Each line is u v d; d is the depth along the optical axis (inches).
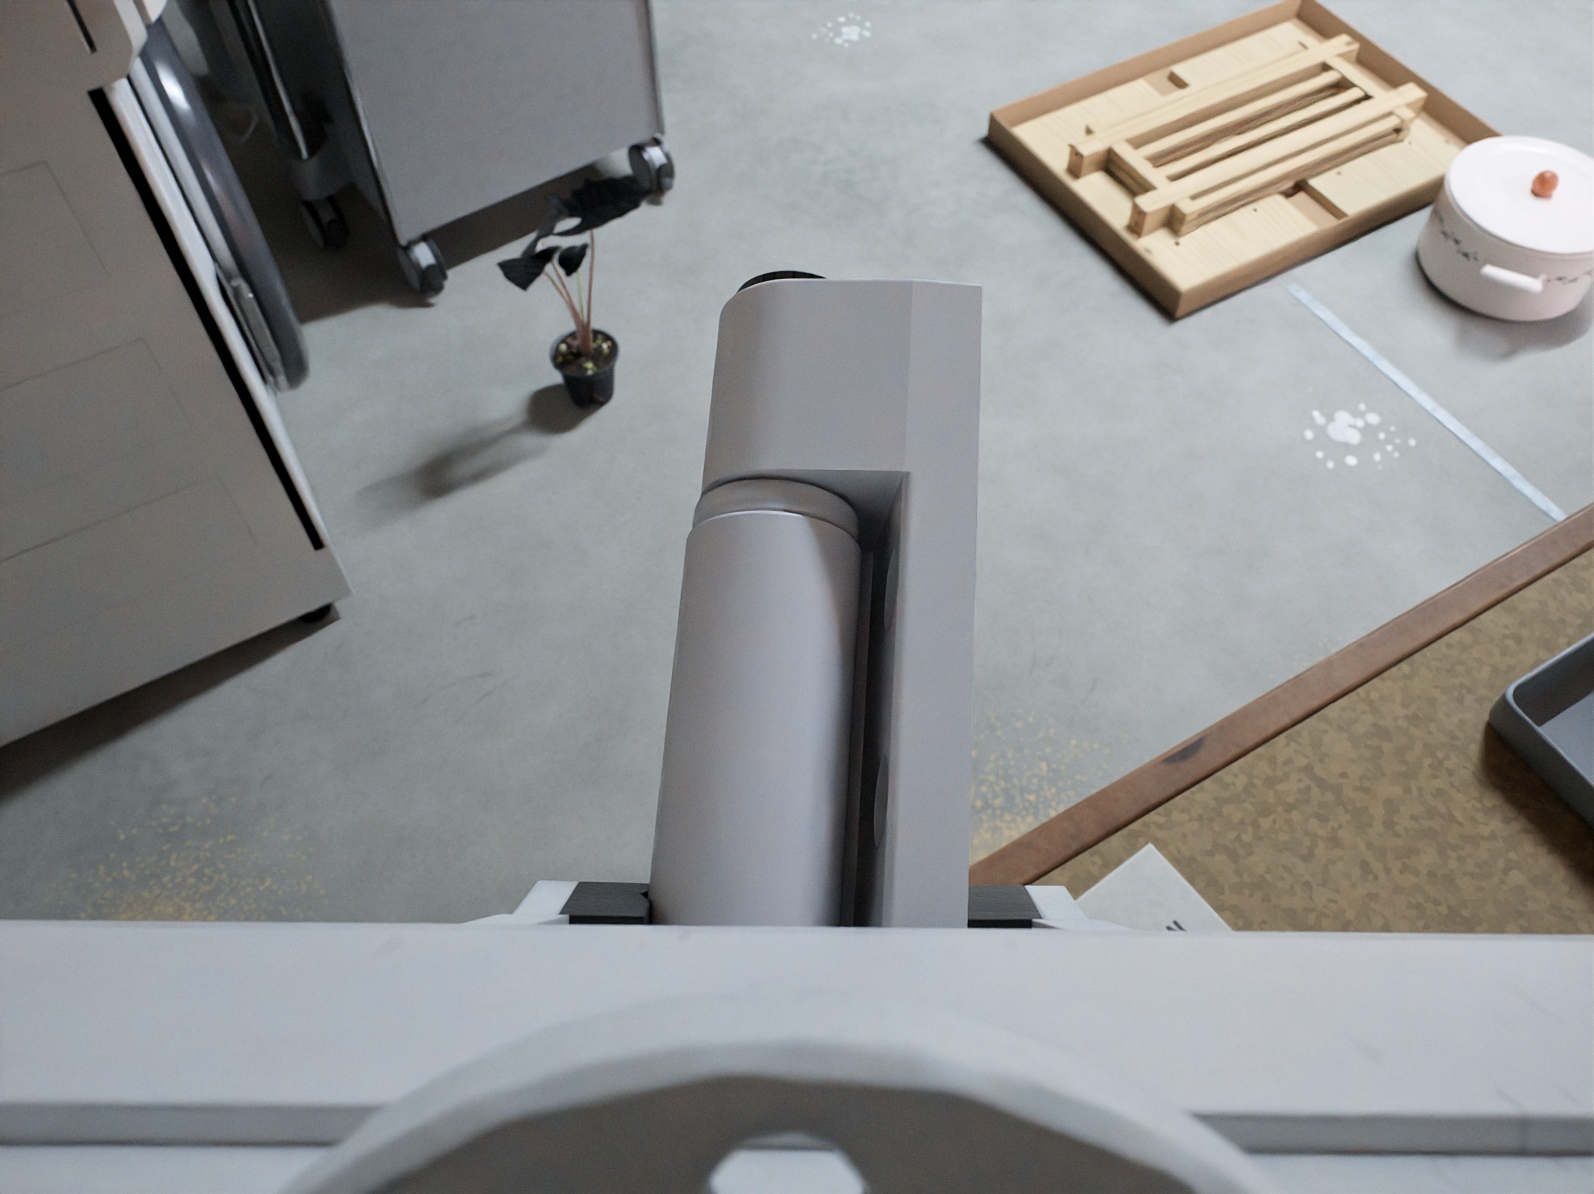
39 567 52.25
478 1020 3.60
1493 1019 3.70
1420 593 65.12
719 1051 2.07
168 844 56.88
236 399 51.53
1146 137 81.67
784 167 82.74
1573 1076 3.34
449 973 3.95
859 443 6.56
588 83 73.37
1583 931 19.37
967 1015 2.29
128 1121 3.09
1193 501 68.17
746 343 6.90
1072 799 58.62
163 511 53.47
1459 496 68.60
